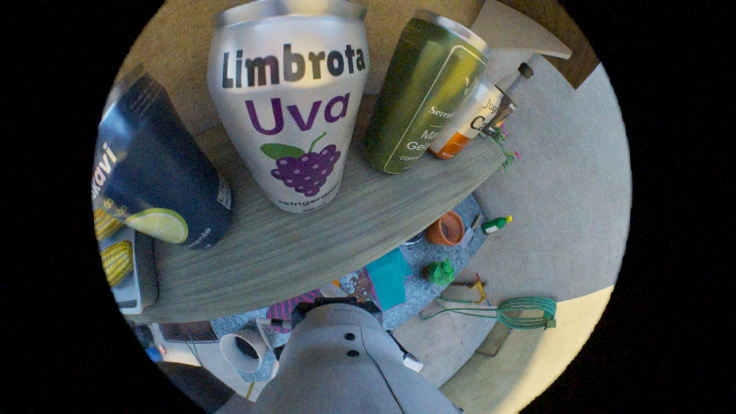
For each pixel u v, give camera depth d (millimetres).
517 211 514
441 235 443
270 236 99
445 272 380
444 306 1156
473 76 55
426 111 79
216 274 71
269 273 87
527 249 465
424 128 91
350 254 108
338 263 103
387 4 95
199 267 67
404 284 445
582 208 176
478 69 51
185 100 77
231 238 88
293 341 58
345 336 60
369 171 148
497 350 634
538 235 406
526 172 438
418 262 492
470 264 854
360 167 148
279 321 116
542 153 343
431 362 814
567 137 209
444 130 145
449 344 932
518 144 442
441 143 157
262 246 94
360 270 440
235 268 80
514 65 248
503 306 582
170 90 53
